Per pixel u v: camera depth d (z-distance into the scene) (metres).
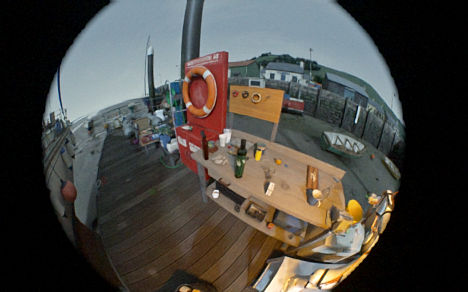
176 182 1.661
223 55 0.908
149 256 0.567
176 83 1.644
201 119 1.521
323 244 0.372
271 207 1.054
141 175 1.683
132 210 1.037
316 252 0.421
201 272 0.549
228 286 0.405
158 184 1.570
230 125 1.287
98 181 1.225
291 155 0.924
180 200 1.369
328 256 0.303
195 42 1.467
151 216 1.054
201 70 1.050
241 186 0.675
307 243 0.476
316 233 0.594
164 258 0.611
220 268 0.609
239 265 0.638
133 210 1.043
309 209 0.455
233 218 1.179
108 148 2.355
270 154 0.993
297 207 0.488
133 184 1.456
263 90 0.864
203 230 1.018
